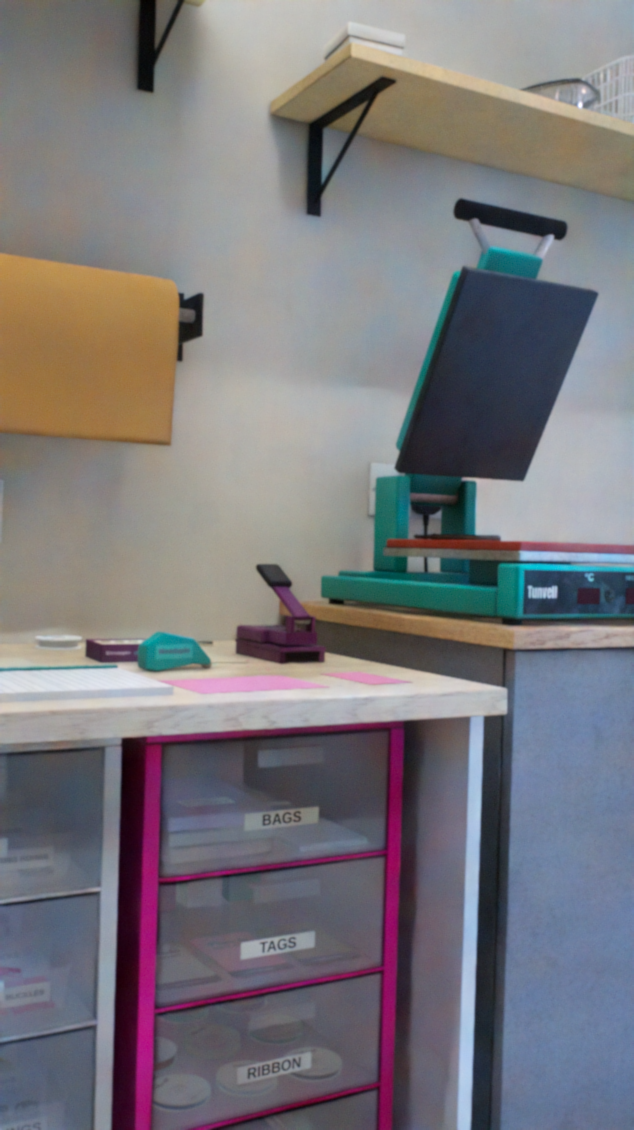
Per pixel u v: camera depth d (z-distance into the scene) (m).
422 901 1.286
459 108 1.647
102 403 1.449
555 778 1.275
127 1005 1.159
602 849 1.314
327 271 1.753
